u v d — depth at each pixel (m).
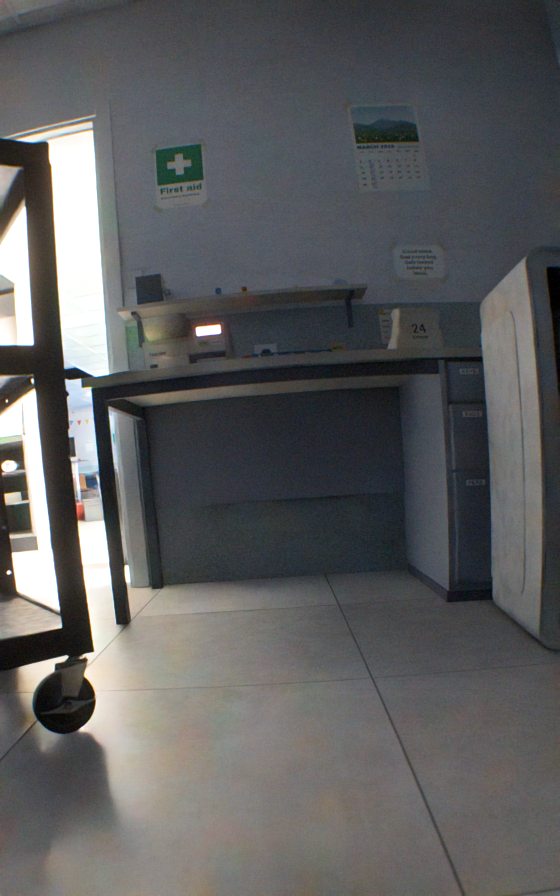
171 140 1.973
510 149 1.839
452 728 0.881
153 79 1.911
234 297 1.965
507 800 0.662
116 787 0.804
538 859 0.542
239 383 1.590
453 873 0.549
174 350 1.846
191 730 0.981
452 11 1.707
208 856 0.631
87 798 0.777
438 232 1.961
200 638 1.548
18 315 3.944
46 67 1.925
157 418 2.173
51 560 3.611
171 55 1.878
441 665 1.169
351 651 1.325
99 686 1.238
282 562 2.313
